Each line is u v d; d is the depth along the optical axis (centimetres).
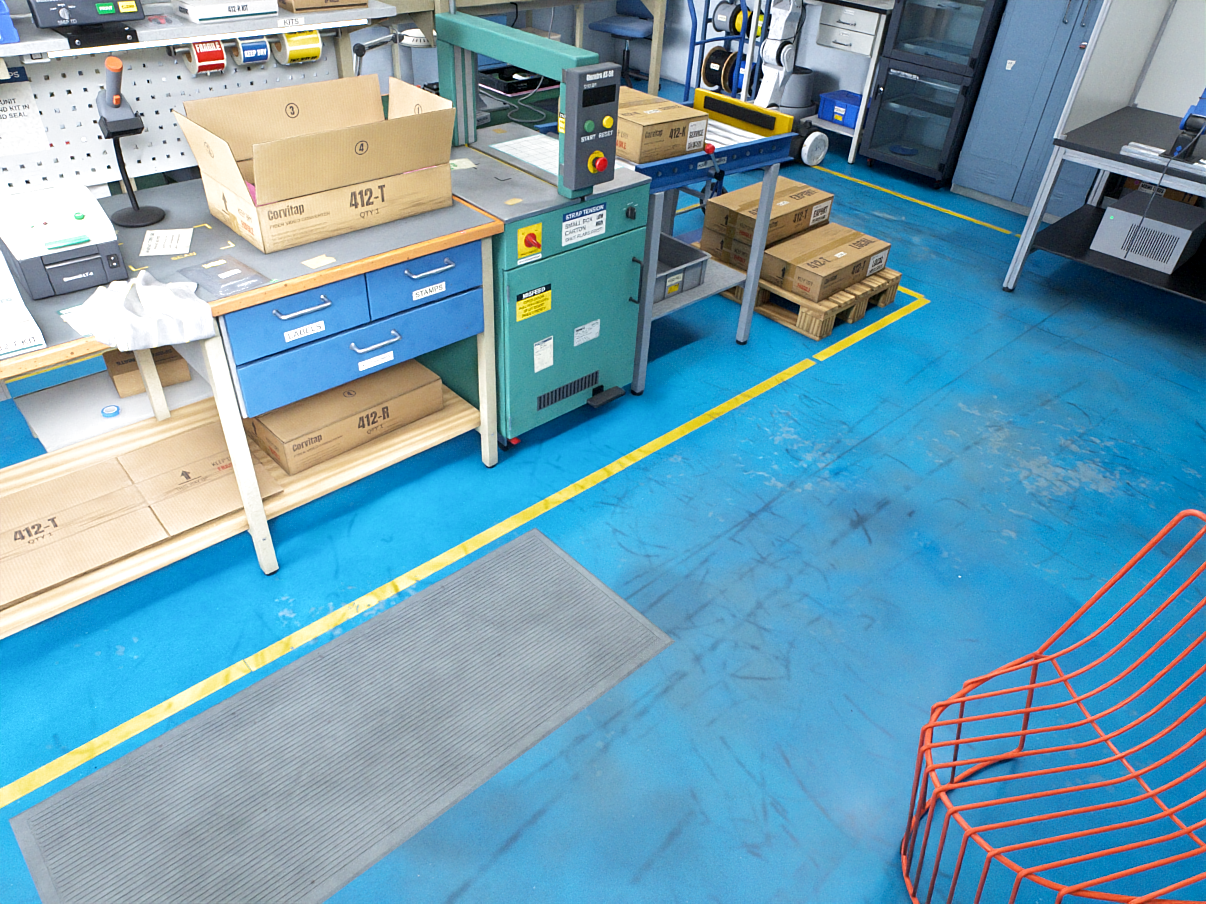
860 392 325.6
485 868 173.0
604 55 718.0
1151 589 247.7
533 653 216.9
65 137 209.8
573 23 678.4
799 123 575.7
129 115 193.4
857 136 532.5
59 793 180.7
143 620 219.5
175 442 249.2
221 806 180.3
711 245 383.4
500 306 243.1
